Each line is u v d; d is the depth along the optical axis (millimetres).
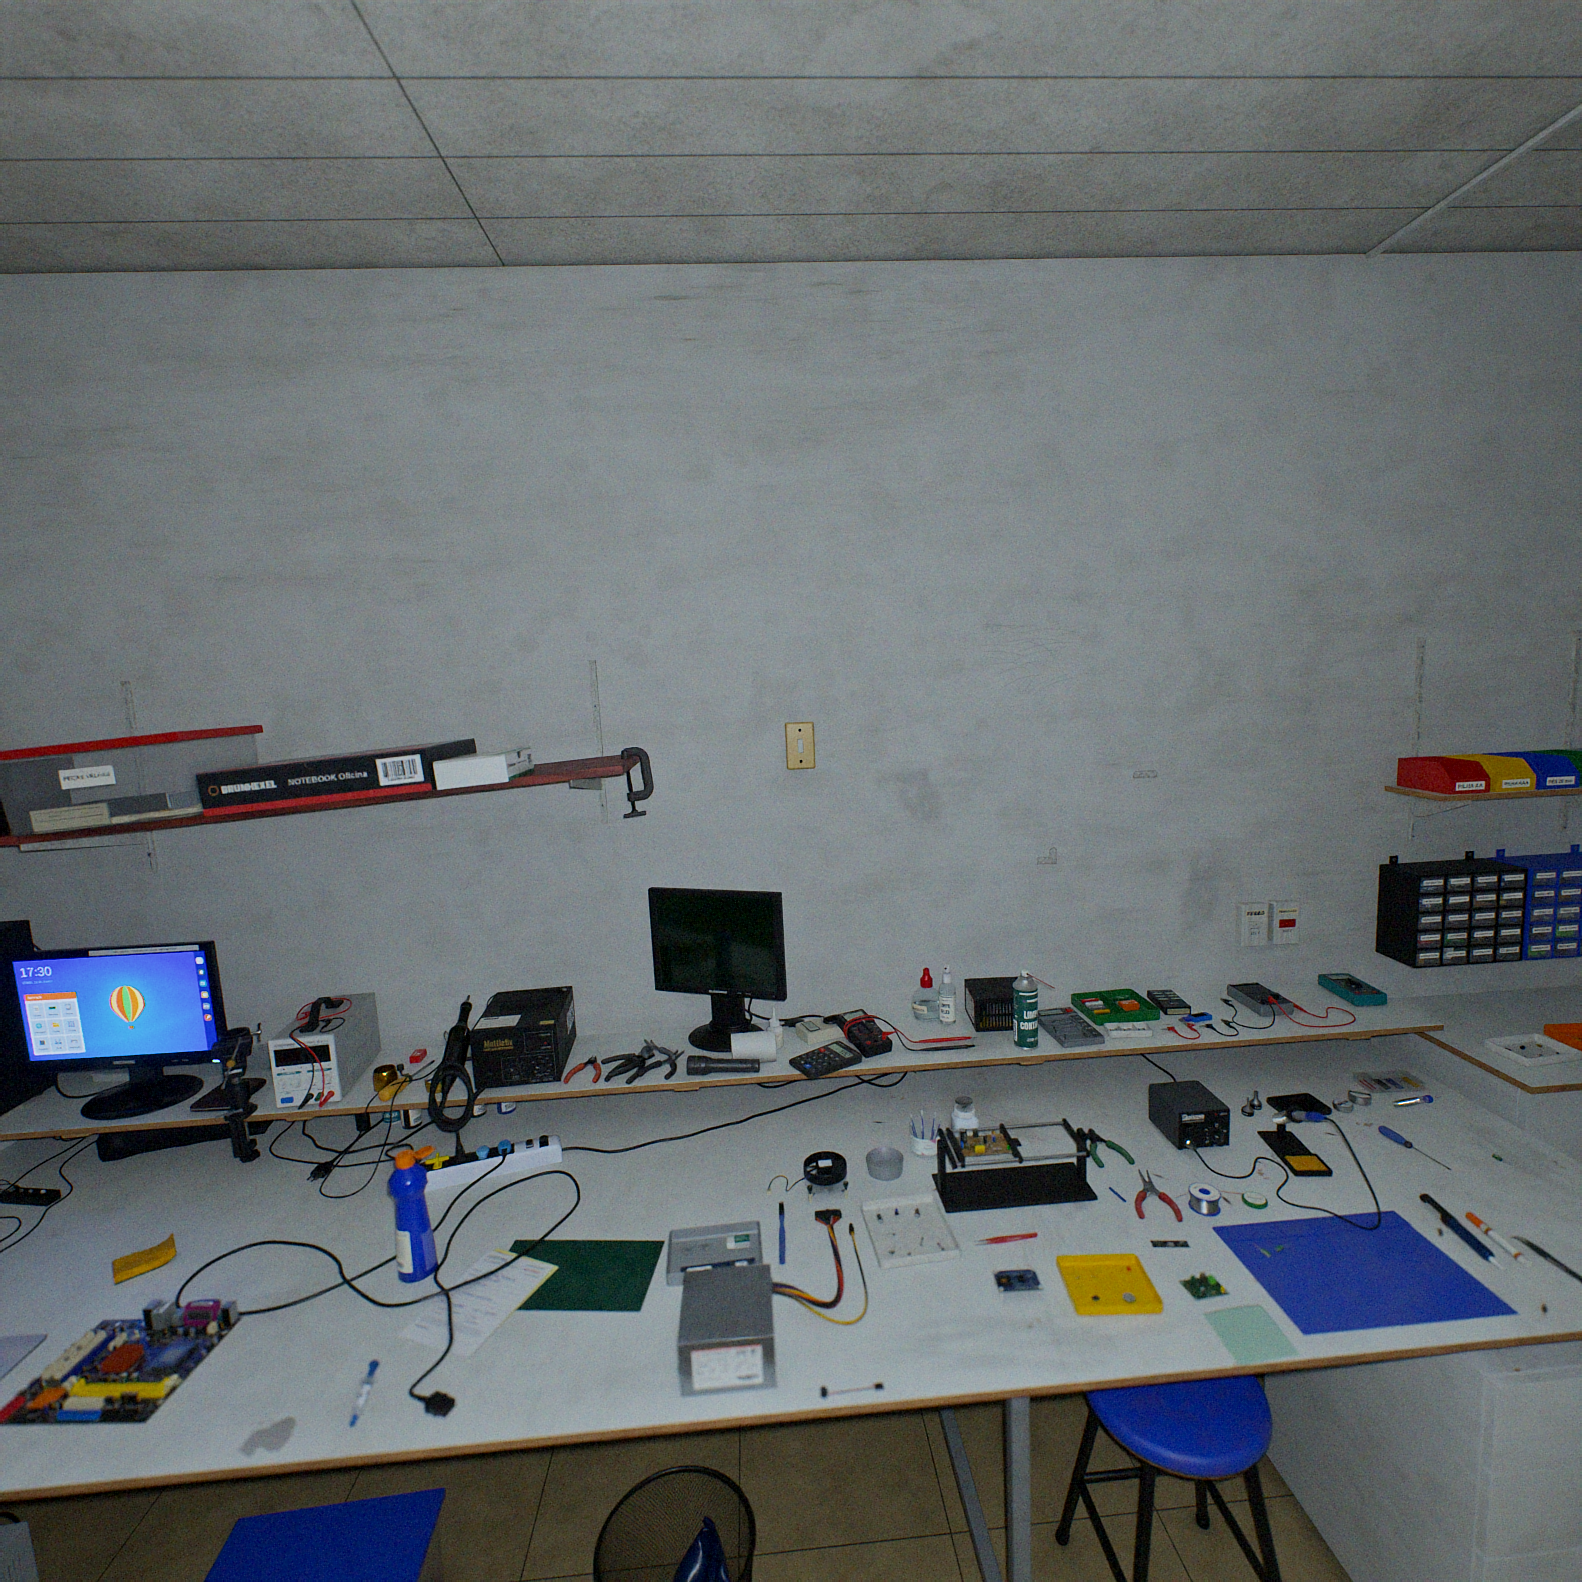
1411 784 2147
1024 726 2136
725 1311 1244
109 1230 1646
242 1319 1390
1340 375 2077
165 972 1818
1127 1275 1392
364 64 1289
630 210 1714
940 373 2010
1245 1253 1433
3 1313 1430
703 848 2118
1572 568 2183
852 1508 1805
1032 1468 1876
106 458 1907
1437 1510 1396
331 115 1397
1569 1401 1280
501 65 1304
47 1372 1279
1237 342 2049
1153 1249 1456
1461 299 2074
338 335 1908
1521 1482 1293
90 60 1256
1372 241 1984
